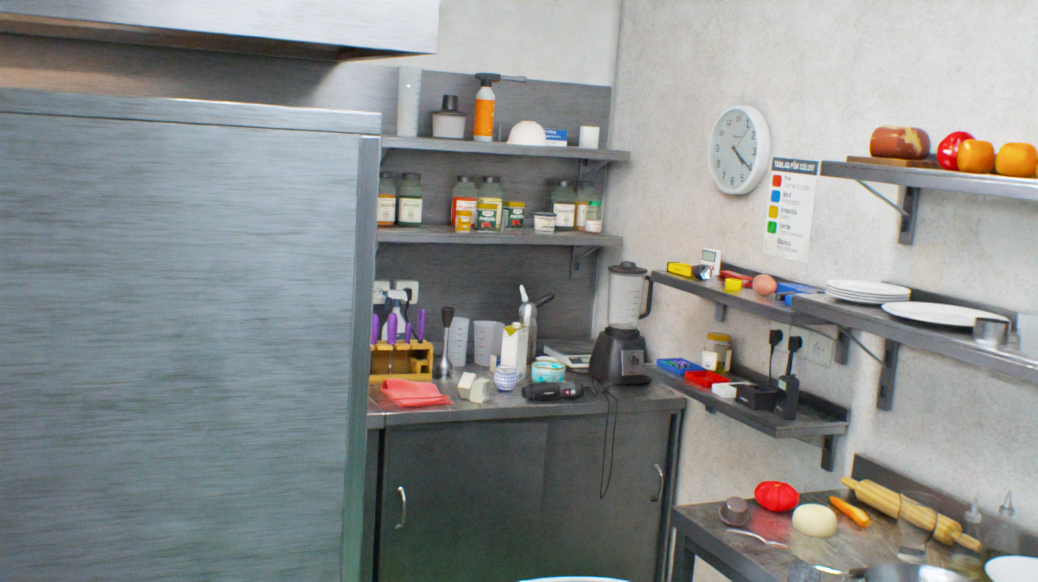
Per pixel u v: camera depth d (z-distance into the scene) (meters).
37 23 3.032
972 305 2.446
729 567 2.385
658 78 3.741
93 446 1.320
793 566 2.265
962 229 2.488
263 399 1.398
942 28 2.542
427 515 3.267
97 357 1.303
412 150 3.757
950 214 2.522
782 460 3.109
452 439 3.254
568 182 3.908
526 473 3.385
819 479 2.958
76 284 1.277
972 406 2.463
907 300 2.519
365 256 1.418
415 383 3.357
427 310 3.894
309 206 1.376
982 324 2.113
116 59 3.308
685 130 3.582
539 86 3.912
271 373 1.396
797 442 3.046
